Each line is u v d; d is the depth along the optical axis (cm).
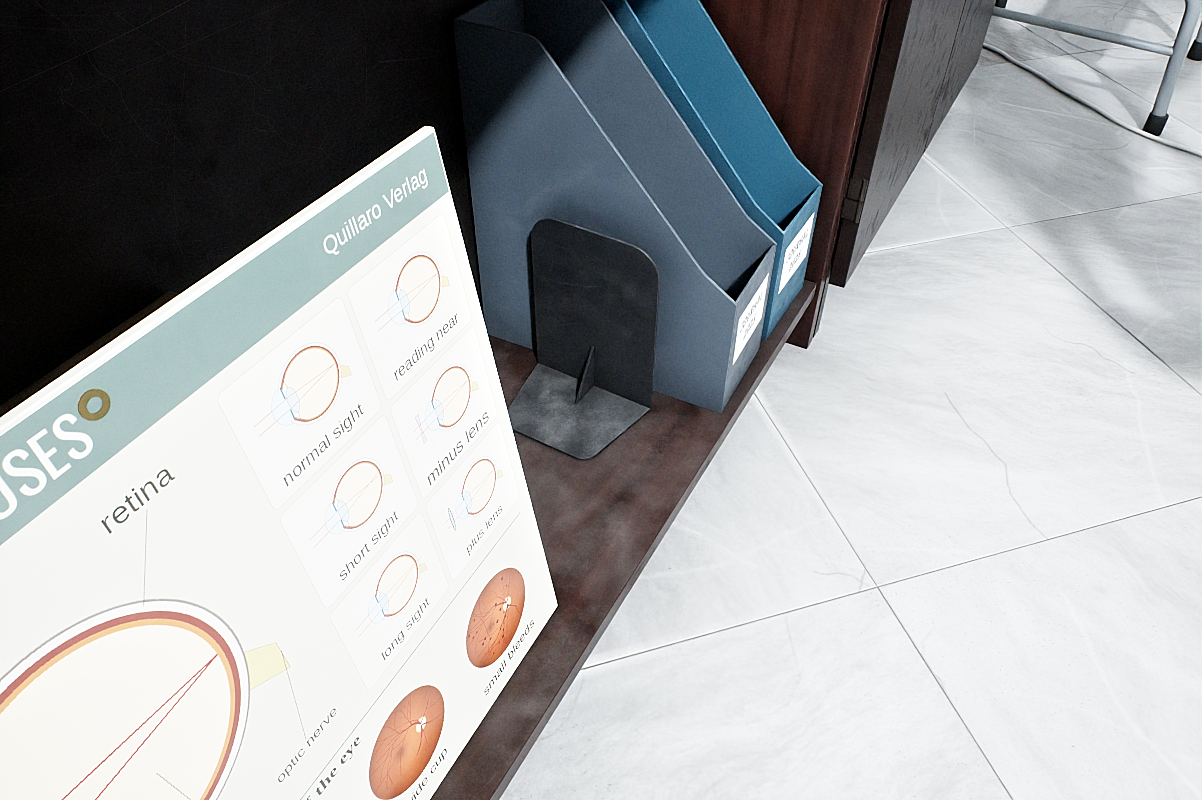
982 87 150.4
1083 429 91.6
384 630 47.0
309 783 44.2
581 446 76.1
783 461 87.9
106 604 32.1
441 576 50.7
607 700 69.4
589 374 79.9
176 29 48.1
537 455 75.7
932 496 84.9
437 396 46.8
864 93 80.9
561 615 64.4
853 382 96.4
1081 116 143.0
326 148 61.0
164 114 49.2
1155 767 66.0
